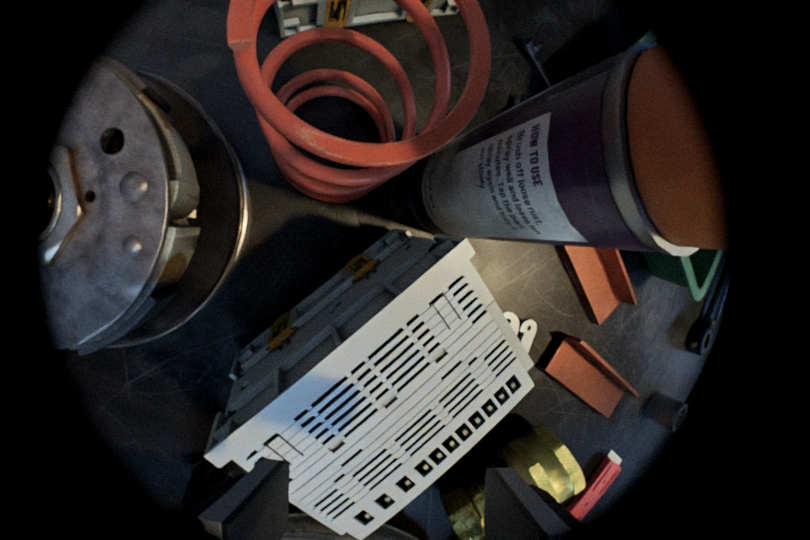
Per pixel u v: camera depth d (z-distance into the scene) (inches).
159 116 4.25
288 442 4.31
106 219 3.81
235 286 7.34
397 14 7.65
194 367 7.18
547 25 9.34
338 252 7.97
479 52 3.40
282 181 7.48
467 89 3.39
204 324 7.19
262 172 7.34
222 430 4.30
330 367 4.32
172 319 6.03
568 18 9.59
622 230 3.13
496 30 8.82
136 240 3.91
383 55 5.44
